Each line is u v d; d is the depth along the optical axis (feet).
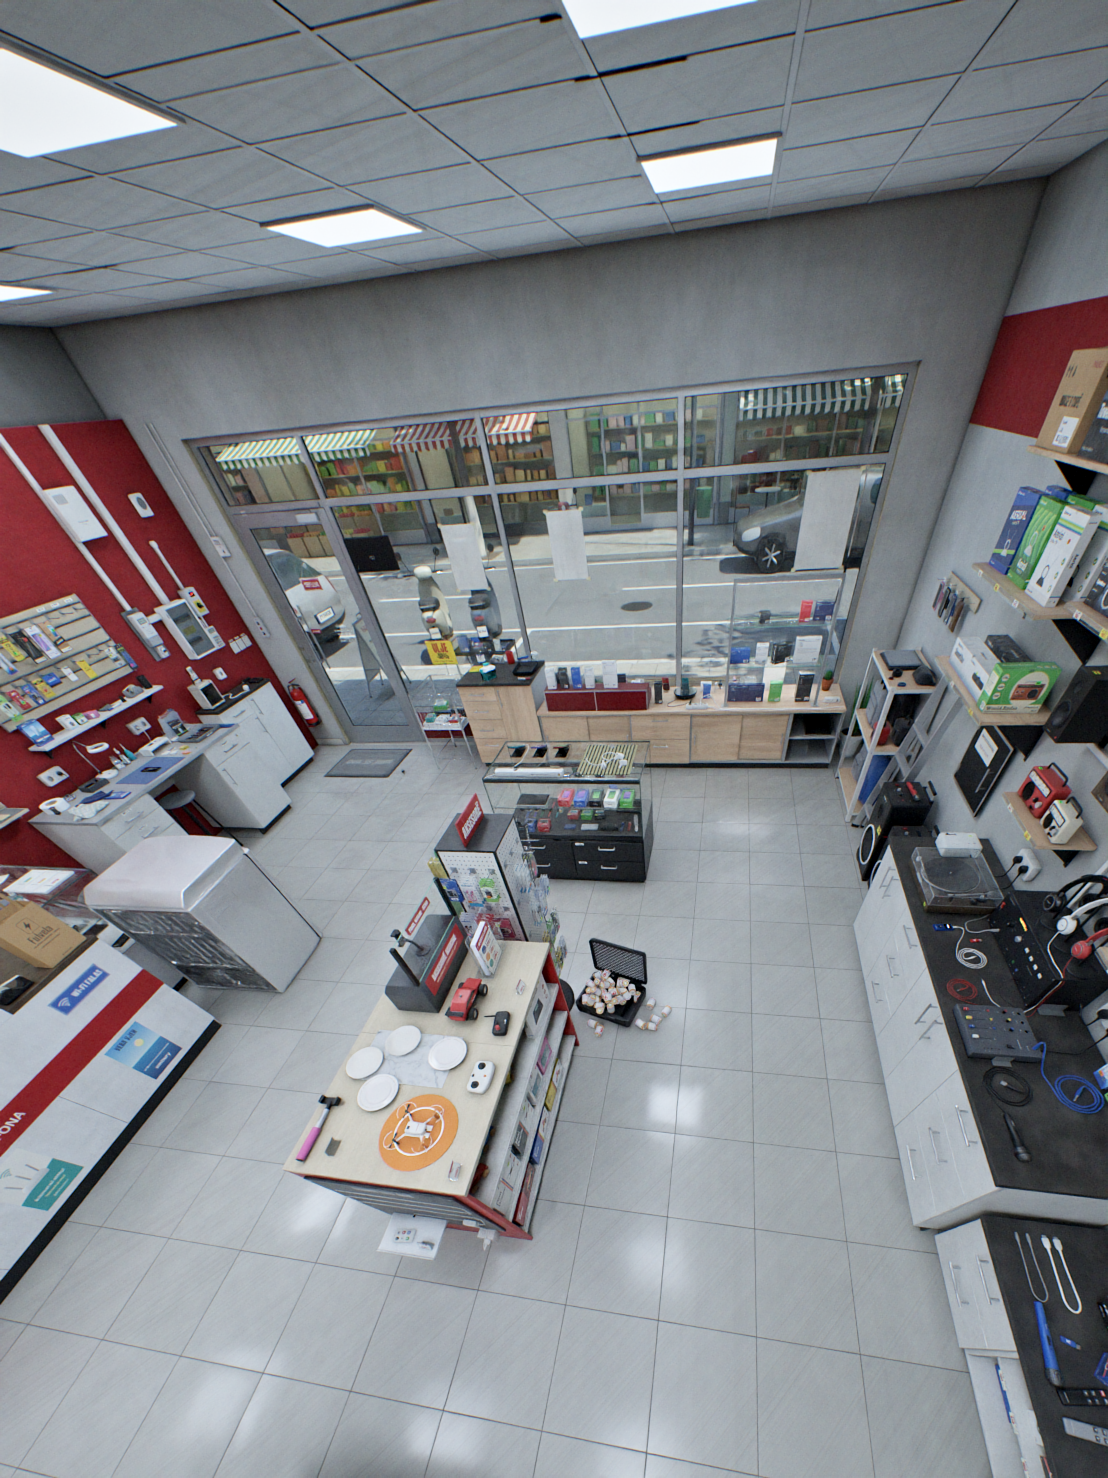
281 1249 8.006
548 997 7.997
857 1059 9.456
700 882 13.079
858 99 5.446
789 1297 7.116
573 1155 8.653
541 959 7.268
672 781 16.438
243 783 15.056
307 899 13.785
